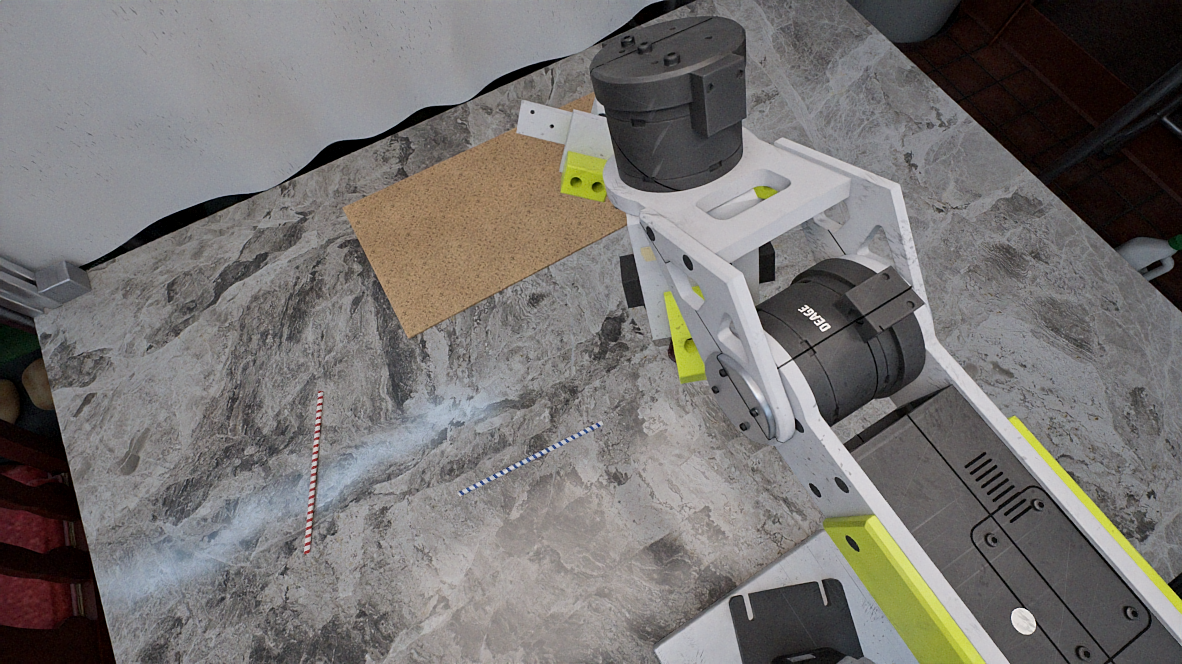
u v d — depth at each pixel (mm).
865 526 177
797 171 210
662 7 1177
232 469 649
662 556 614
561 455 655
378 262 746
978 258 752
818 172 206
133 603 597
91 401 680
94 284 739
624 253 755
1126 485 642
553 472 648
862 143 824
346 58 703
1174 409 675
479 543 619
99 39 544
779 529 624
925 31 1970
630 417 672
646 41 206
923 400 209
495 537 621
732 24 204
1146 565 171
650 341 708
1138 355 701
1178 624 164
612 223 768
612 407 676
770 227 193
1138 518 628
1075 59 1855
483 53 814
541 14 805
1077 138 1874
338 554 615
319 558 614
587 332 713
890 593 184
